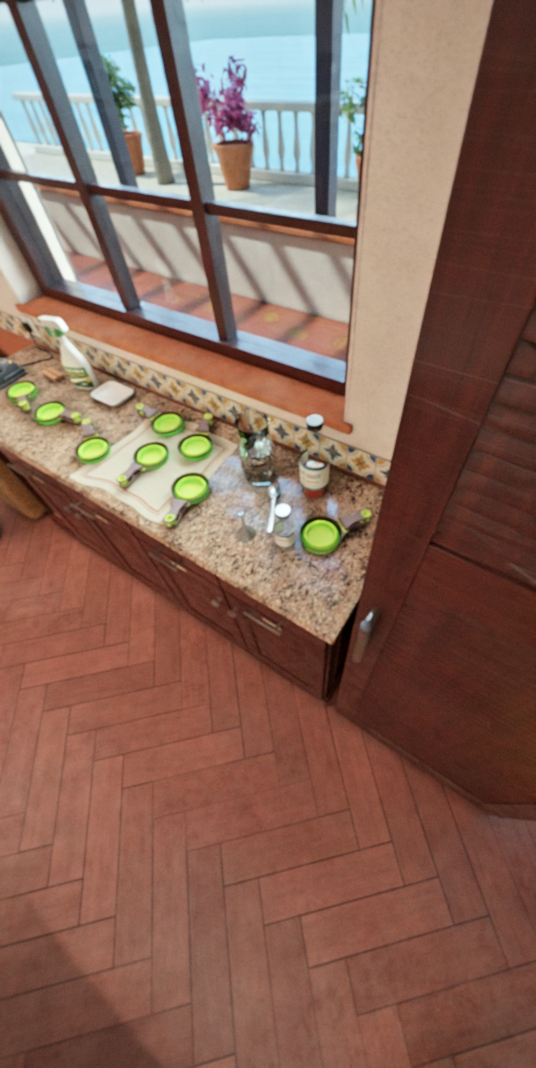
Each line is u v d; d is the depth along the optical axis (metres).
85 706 1.694
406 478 0.431
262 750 1.564
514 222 0.232
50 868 1.375
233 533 1.093
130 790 1.503
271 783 1.496
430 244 0.677
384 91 0.574
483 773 1.074
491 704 0.729
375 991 1.171
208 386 1.319
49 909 1.311
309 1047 1.114
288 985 1.186
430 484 0.418
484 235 0.244
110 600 1.997
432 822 1.404
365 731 1.580
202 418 1.347
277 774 1.513
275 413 1.226
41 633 1.906
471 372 0.309
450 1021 1.130
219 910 1.291
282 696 1.683
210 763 1.545
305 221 0.900
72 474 1.265
